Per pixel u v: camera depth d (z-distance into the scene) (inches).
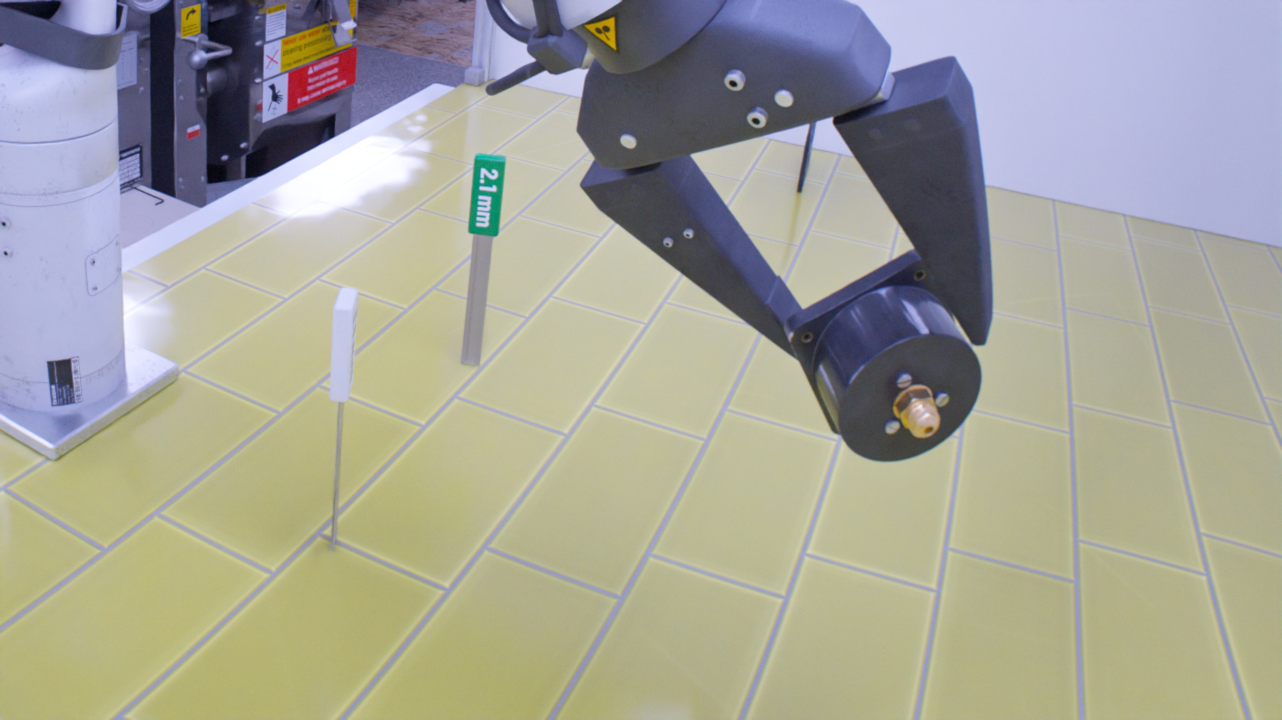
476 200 26.85
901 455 13.68
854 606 18.91
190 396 26.20
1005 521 20.89
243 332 29.28
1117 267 32.62
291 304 30.87
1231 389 24.94
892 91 11.87
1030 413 24.88
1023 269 32.87
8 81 22.72
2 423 24.03
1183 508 20.50
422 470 23.75
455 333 29.64
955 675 16.78
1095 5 36.45
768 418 25.56
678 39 12.34
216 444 24.38
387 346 28.89
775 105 12.30
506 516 22.21
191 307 30.42
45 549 20.45
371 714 16.84
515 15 12.96
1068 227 35.94
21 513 21.45
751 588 19.71
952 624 18.07
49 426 23.84
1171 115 35.29
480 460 24.14
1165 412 24.23
